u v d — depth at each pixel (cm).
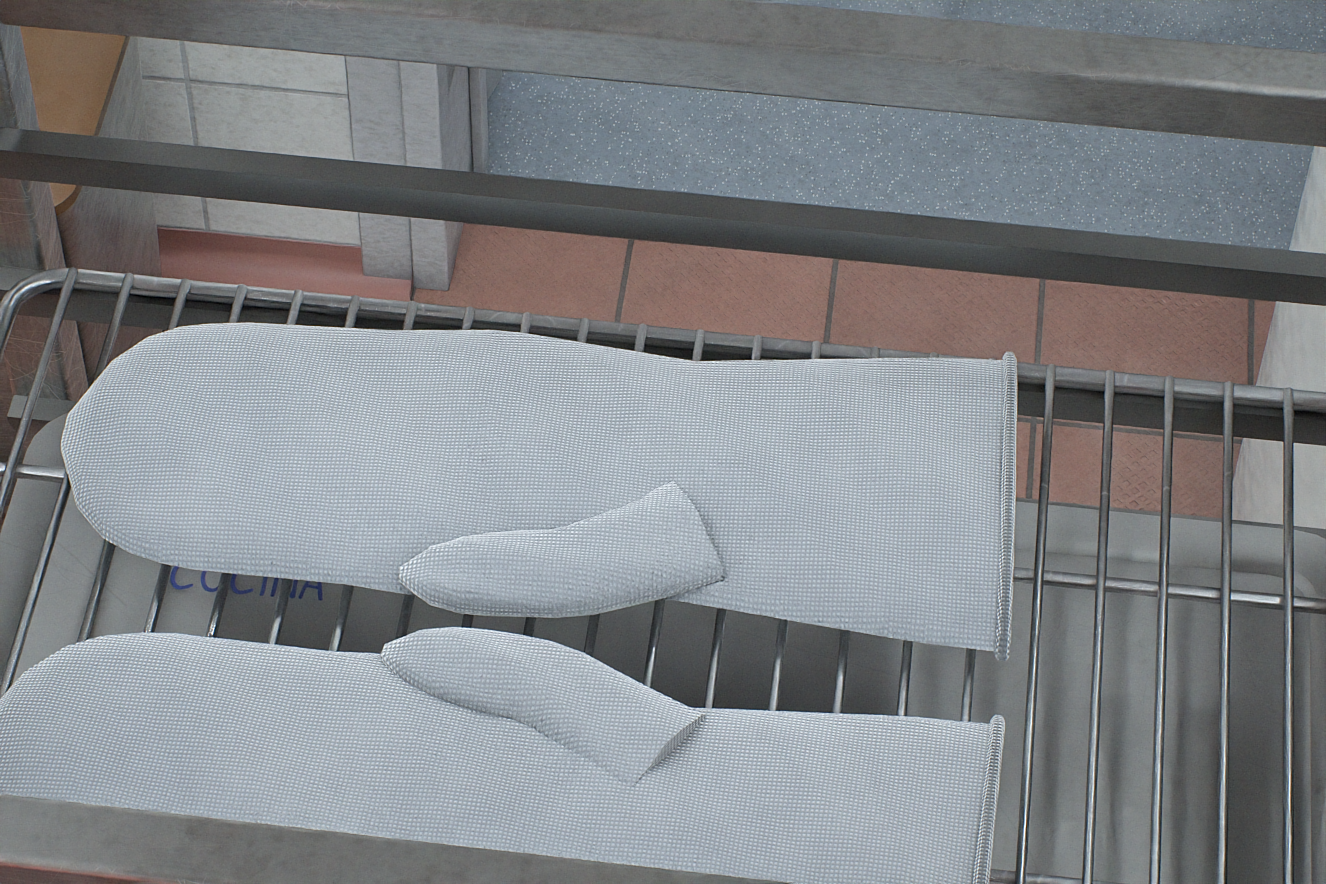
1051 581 115.6
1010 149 324.4
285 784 106.6
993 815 106.0
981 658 124.2
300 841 91.2
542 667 109.2
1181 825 119.5
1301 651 124.4
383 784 106.8
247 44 114.7
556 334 123.0
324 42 114.1
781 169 322.5
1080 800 120.1
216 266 313.5
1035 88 111.5
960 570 112.7
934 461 115.2
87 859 90.7
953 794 106.9
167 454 115.3
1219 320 310.1
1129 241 116.1
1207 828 119.4
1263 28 335.5
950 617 111.9
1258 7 337.5
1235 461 299.2
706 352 123.0
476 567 111.9
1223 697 111.8
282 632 124.8
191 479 114.7
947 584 112.5
